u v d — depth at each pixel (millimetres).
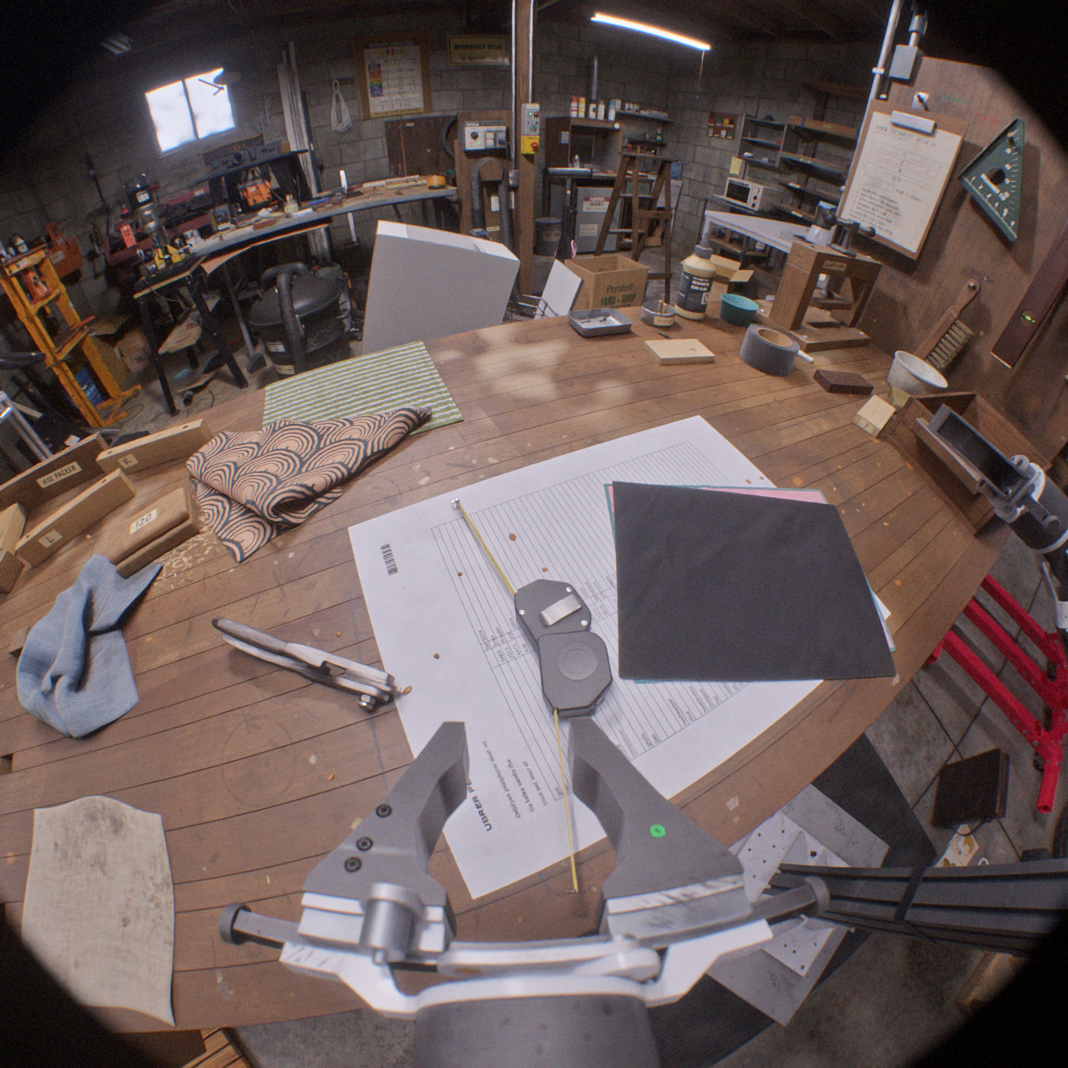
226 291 2166
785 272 626
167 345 1840
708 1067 472
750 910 76
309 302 1632
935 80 316
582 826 235
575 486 425
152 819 202
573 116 2760
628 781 125
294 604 333
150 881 172
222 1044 416
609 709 286
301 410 511
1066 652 194
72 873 154
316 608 332
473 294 1320
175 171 2025
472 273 1257
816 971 356
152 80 1361
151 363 2590
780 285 650
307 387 548
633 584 350
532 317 2591
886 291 676
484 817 238
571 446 465
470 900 203
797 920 382
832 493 431
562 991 53
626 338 647
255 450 443
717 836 226
